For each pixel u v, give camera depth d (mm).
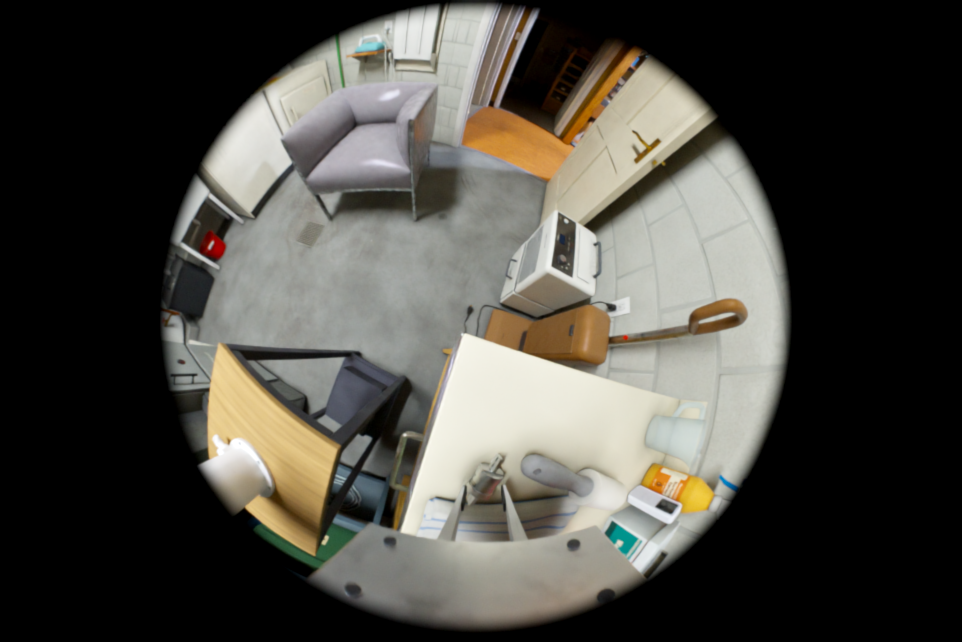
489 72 1168
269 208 865
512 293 927
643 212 556
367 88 484
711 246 257
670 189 399
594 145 770
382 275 1040
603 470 196
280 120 453
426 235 1149
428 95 520
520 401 186
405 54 446
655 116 270
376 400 449
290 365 799
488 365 185
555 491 174
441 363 1036
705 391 222
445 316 1088
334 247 988
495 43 709
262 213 840
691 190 301
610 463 201
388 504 771
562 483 143
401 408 936
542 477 141
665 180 417
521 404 186
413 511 135
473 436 169
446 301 1105
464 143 1422
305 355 441
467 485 143
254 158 479
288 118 499
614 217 754
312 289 913
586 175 828
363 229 1055
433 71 636
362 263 1020
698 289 305
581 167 882
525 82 2375
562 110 1781
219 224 634
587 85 1004
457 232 1204
